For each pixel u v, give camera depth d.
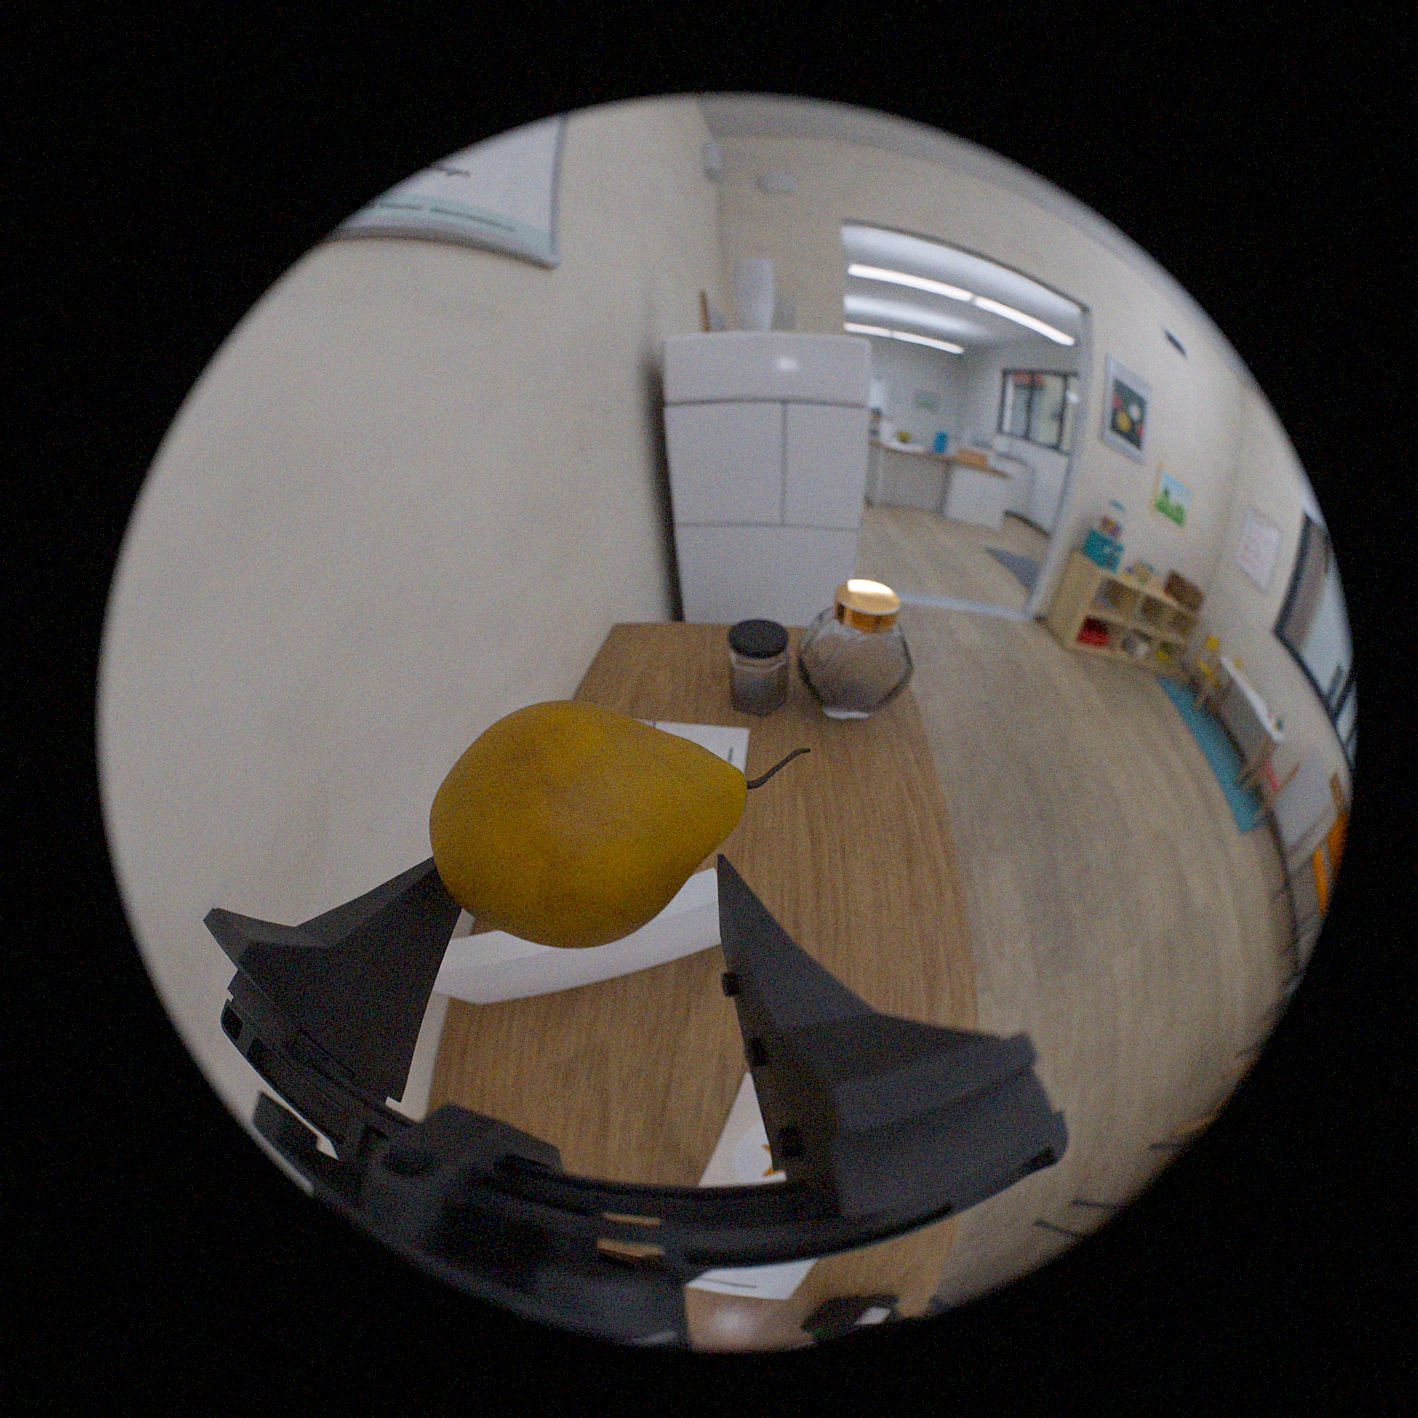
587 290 0.260
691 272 0.608
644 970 0.240
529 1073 0.175
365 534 0.144
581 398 0.348
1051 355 2.243
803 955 0.062
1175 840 0.889
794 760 0.371
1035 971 0.756
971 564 2.725
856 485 0.604
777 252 0.855
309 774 0.124
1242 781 0.920
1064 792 1.180
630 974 0.238
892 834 0.309
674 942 0.215
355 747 0.159
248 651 0.080
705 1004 0.223
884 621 0.316
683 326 0.663
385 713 0.184
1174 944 0.594
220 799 0.062
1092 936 0.769
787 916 0.267
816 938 0.253
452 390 0.167
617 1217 0.095
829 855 0.301
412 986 0.061
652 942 0.201
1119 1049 0.443
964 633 1.956
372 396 0.104
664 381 0.500
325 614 0.129
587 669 0.488
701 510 0.676
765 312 0.429
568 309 0.248
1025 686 1.630
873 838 0.308
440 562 0.216
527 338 0.215
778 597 0.797
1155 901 0.754
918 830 0.309
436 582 0.216
